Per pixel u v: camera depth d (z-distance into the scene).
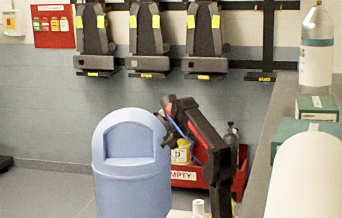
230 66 3.705
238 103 3.795
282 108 1.249
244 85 3.737
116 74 4.013
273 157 0.900
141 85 3.981
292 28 3.503
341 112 1.198
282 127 0.965
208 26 3.448
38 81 4.247
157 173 2.632
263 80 3.409
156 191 2.667
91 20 3.686
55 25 3.969
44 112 4.330
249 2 3.516
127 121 2.604
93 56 3.744
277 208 0.543
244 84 3.735
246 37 3.618
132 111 2.673
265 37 3.556
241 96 3.773
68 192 4.065
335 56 3.373
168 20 3.746
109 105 4.124
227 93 3.795
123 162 2.599
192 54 3.546
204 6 3.412
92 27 3.702
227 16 3.609
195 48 3.526
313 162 0.619
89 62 3.768
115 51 3.951
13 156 4.585
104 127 2.630
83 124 4.253
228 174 1.398
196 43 3.512
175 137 1.667
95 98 4.138
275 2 3.465
